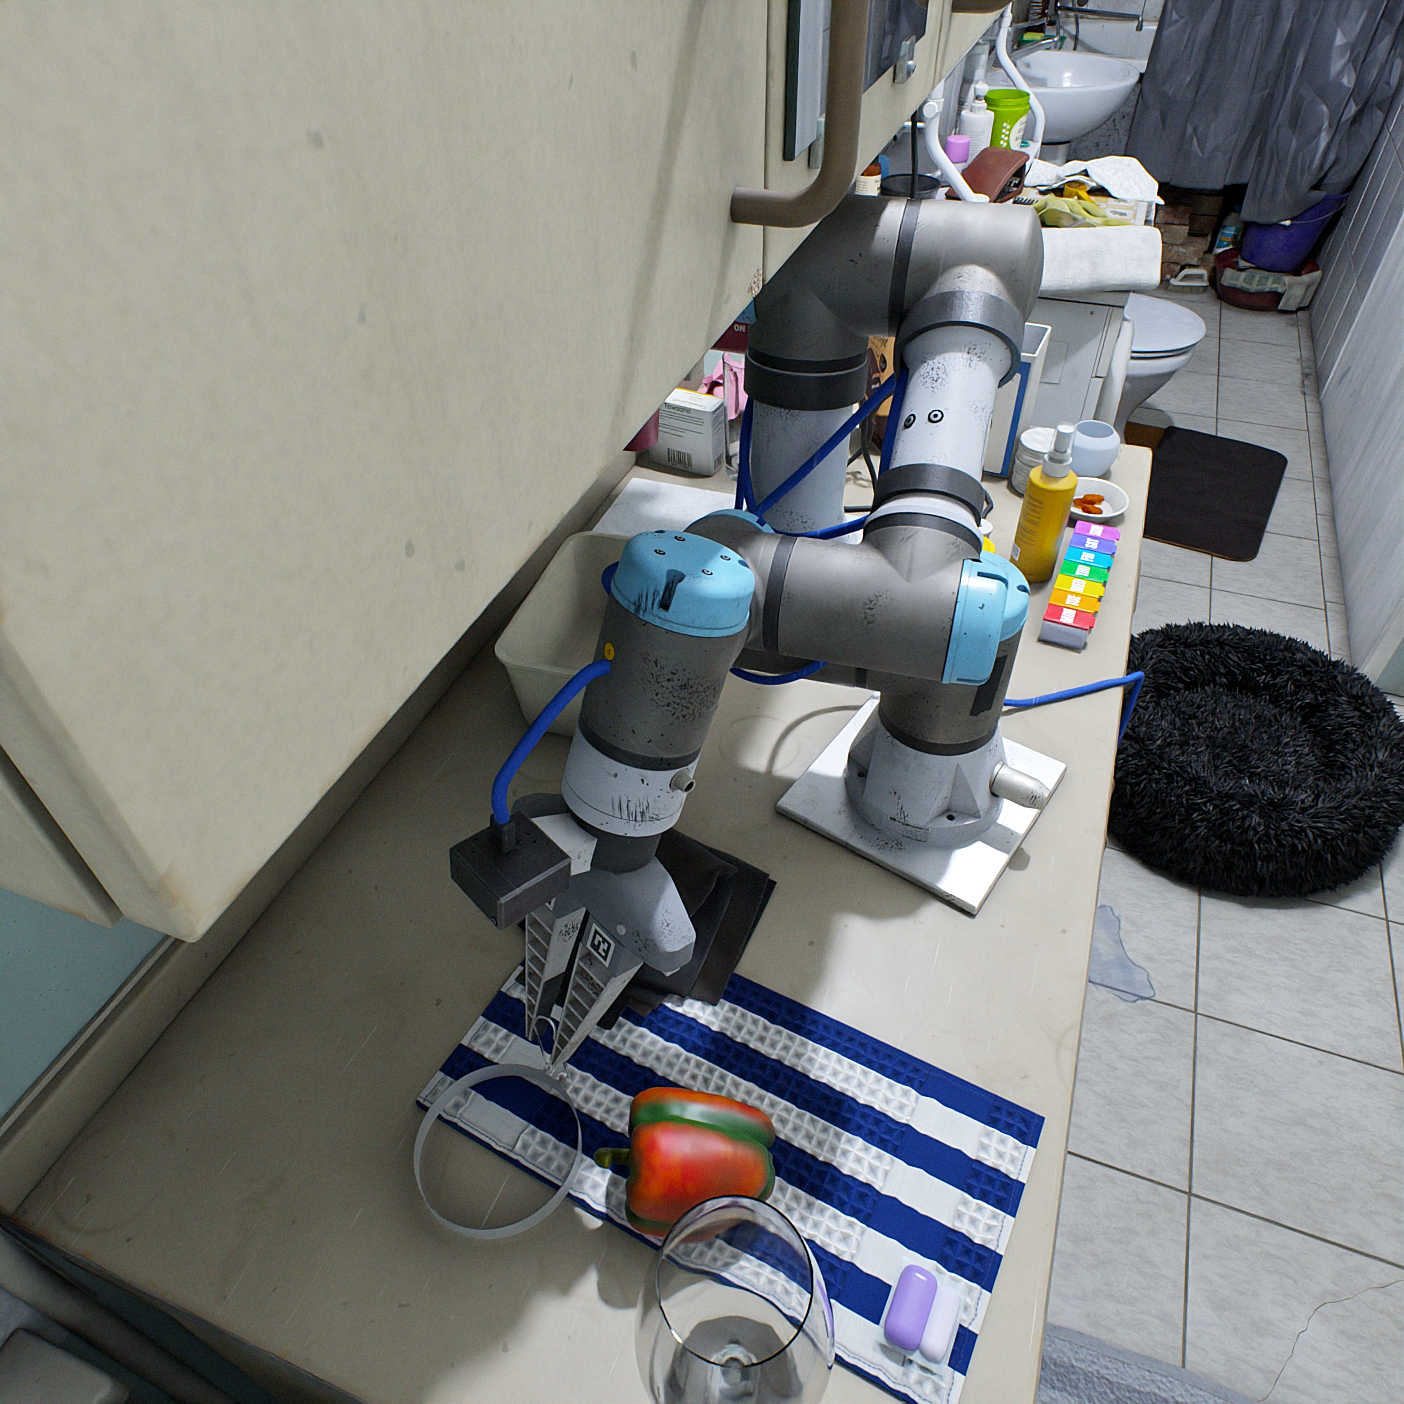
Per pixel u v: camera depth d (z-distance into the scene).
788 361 0.597
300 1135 0.631
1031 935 0.723
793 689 0.919
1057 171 1.978
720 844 0.791
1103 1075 1.557
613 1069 0.655
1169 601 2.406
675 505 1.137
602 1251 0.578
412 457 0.191
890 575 0.494
